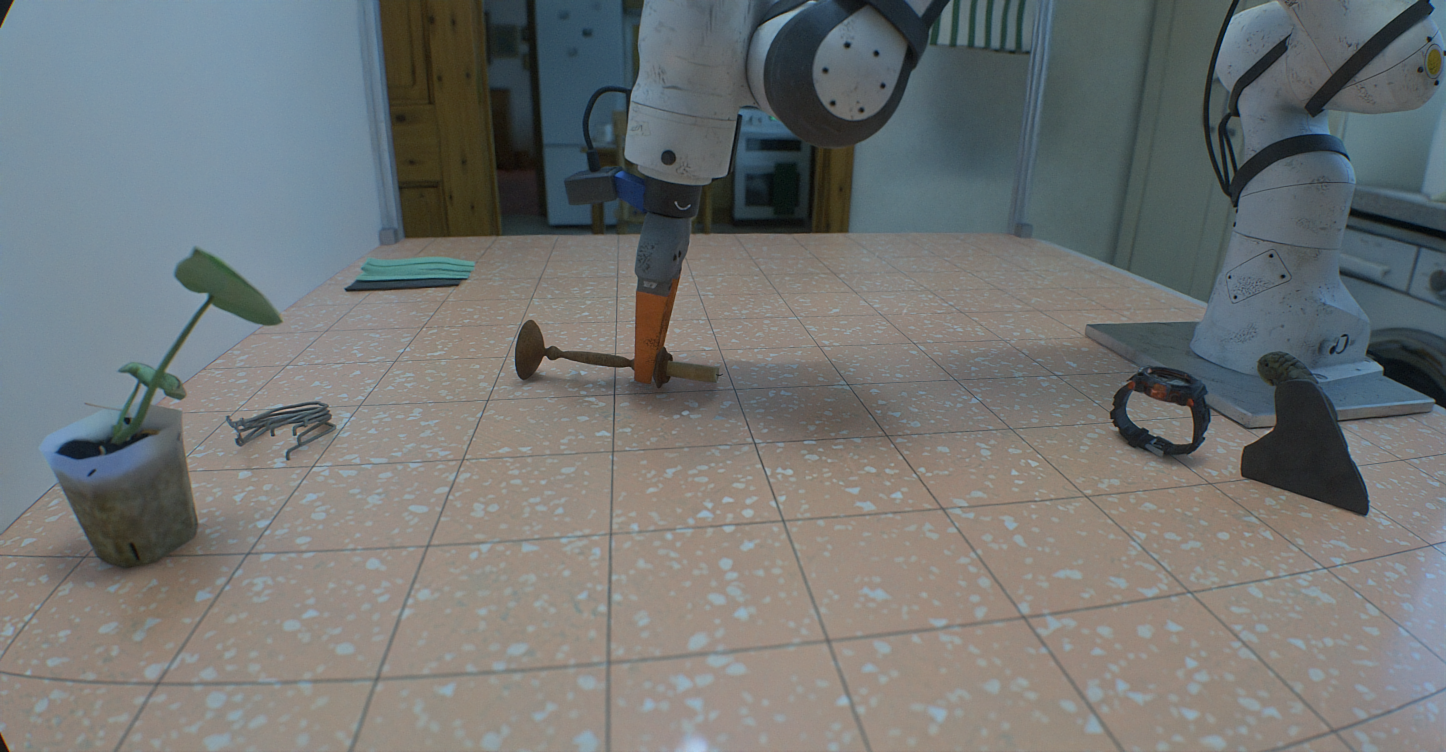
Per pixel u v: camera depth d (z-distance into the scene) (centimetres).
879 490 52.1
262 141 83.4
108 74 53.6
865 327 88.5
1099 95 197.0
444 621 37.9
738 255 125.4
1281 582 42.1
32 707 28.5
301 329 82.6
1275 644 37.0
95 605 36.3
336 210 107.6
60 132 48.0
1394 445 60.5
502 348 78.0
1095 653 36.8
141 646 33.9
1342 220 66.4
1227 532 47.5
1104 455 58.0
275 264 87.2
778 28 50.1
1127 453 58.5
